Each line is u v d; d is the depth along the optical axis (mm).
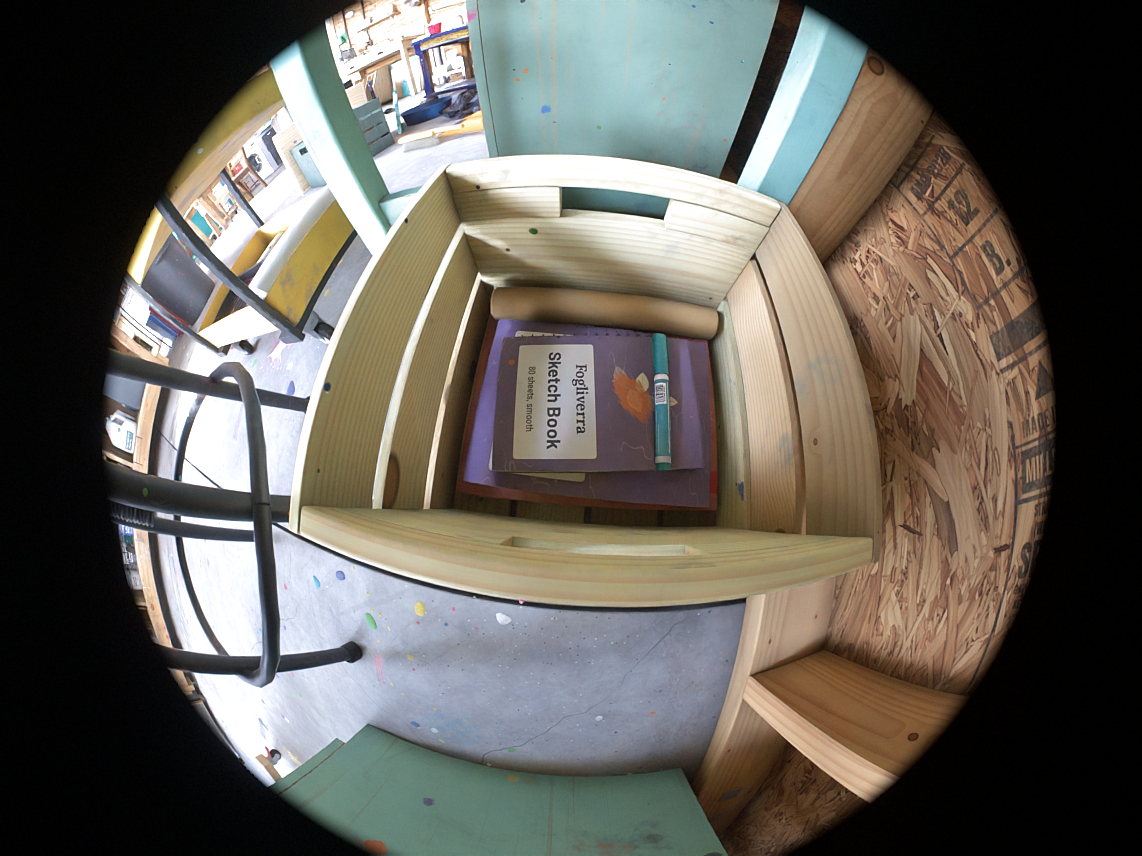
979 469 68
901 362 182
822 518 140
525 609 275
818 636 223
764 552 108
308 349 360
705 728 220
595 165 167
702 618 273
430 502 240
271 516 114
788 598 243
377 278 135
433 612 267
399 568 88
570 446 258
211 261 81
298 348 361
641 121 278
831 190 177
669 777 176
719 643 262
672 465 256
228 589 213
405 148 611
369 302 134
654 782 170
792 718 118
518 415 265
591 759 207
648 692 245
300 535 290
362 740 149
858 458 116
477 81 198
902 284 157
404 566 89
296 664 127
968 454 85
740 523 245
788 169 141
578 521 296
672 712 233
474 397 307
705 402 295
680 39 111
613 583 90
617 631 270
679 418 268
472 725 220
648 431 264
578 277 304
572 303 298
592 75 202
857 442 118
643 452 258
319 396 107
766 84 213
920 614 94
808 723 98
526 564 92
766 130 126
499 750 207
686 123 265
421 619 263
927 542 121
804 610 237
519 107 259
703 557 109
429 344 218
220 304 235
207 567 209
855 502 114
